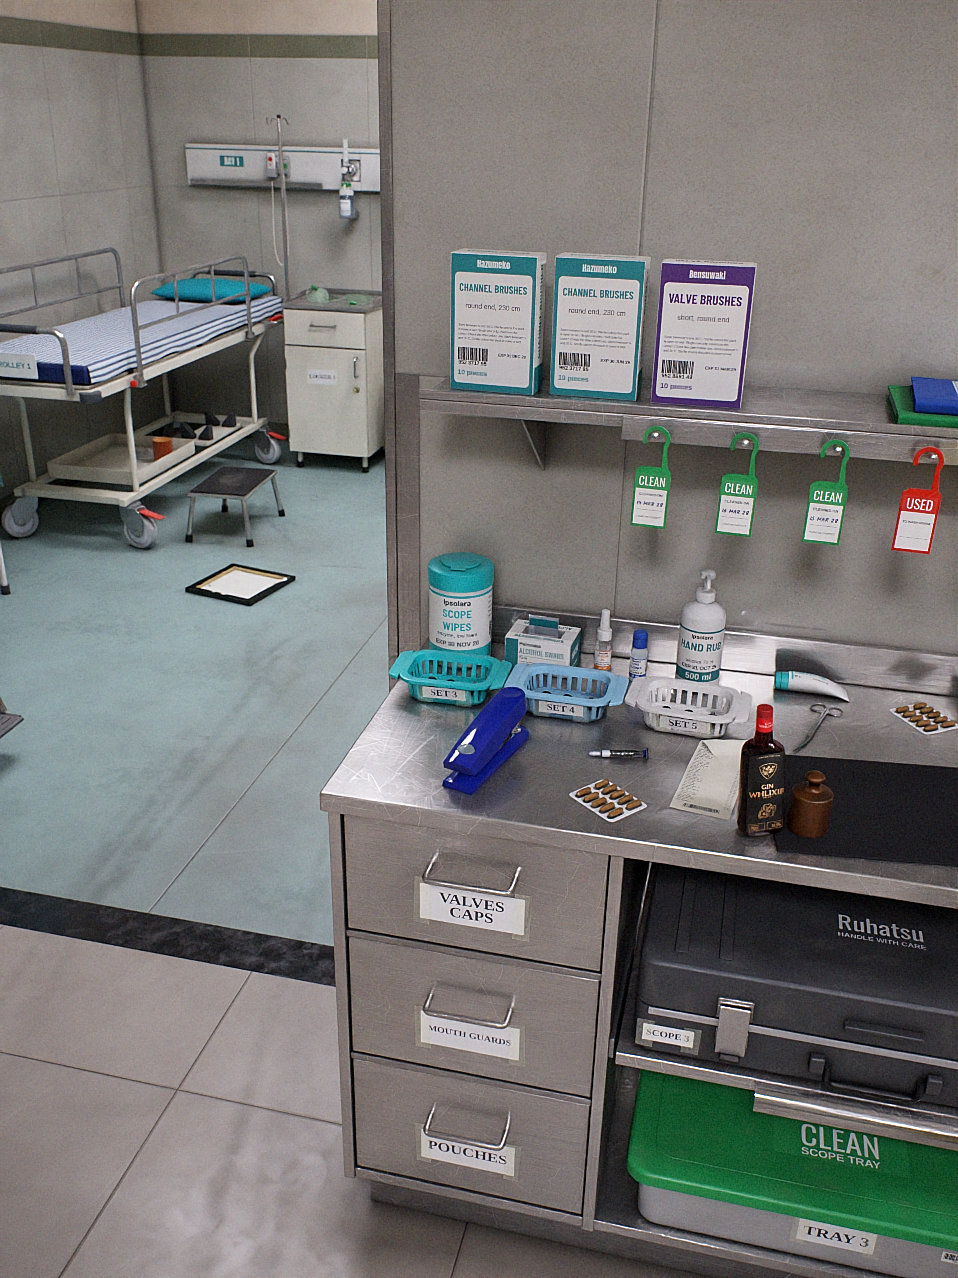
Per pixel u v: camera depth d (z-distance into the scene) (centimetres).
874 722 176.5
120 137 564.5
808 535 153.9
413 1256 186.9
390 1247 188.2
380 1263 185.6
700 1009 157.6
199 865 281.6
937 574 179.1
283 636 404.0
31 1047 226.5
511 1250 188.2
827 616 186.0
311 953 252.9
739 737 171.4
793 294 167.8
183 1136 207.7
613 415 156.8
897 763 164.8
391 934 166.5
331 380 566.4
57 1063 222.9
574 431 183.6
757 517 182.2
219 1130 209.0
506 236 174.0
